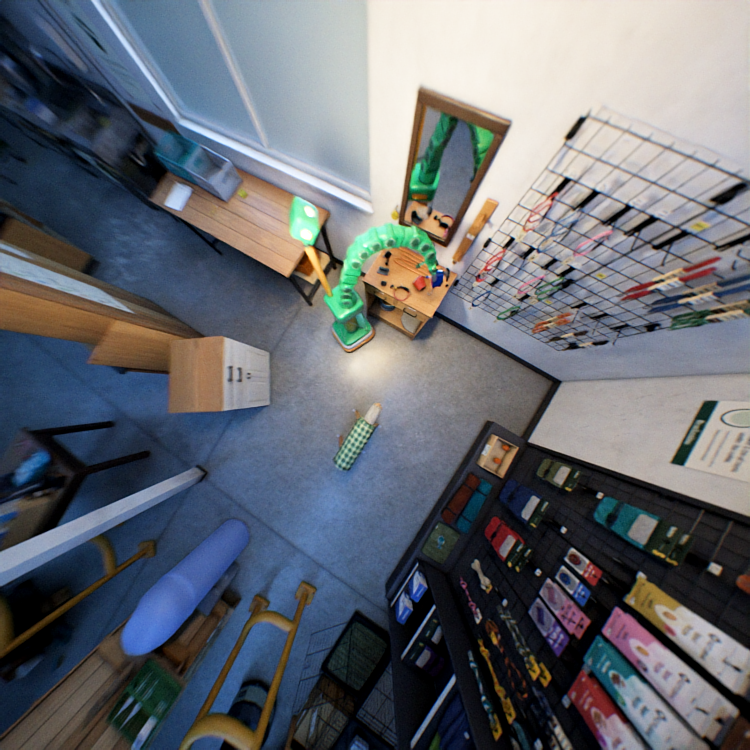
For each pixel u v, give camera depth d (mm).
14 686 2418
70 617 2423
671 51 459
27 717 1166
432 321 2321
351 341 2120
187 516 2391
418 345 2314
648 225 710
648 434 1222
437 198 1091
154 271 2694
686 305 781
